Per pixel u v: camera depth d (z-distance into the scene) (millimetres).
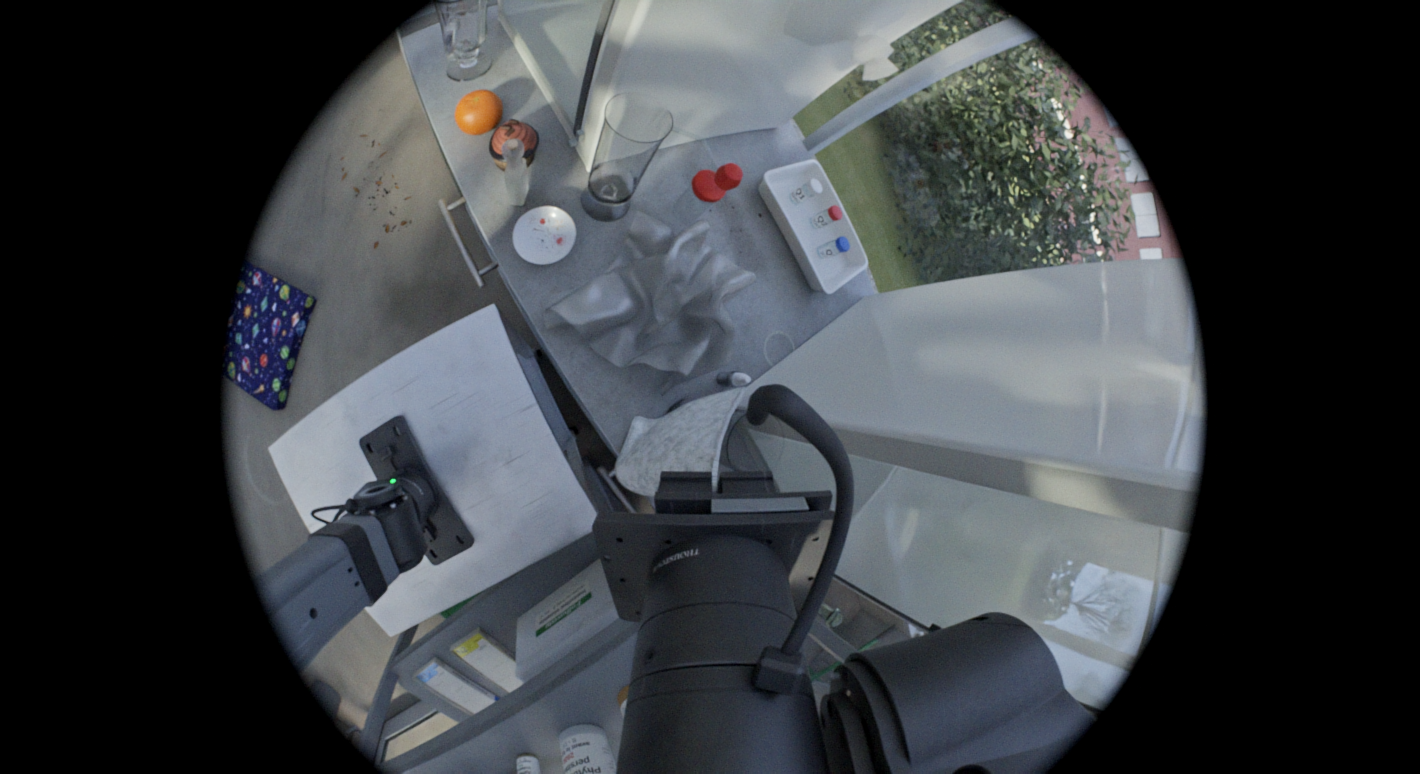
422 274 803
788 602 104
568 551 646
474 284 901
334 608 100
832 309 564
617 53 173
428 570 303
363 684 636
